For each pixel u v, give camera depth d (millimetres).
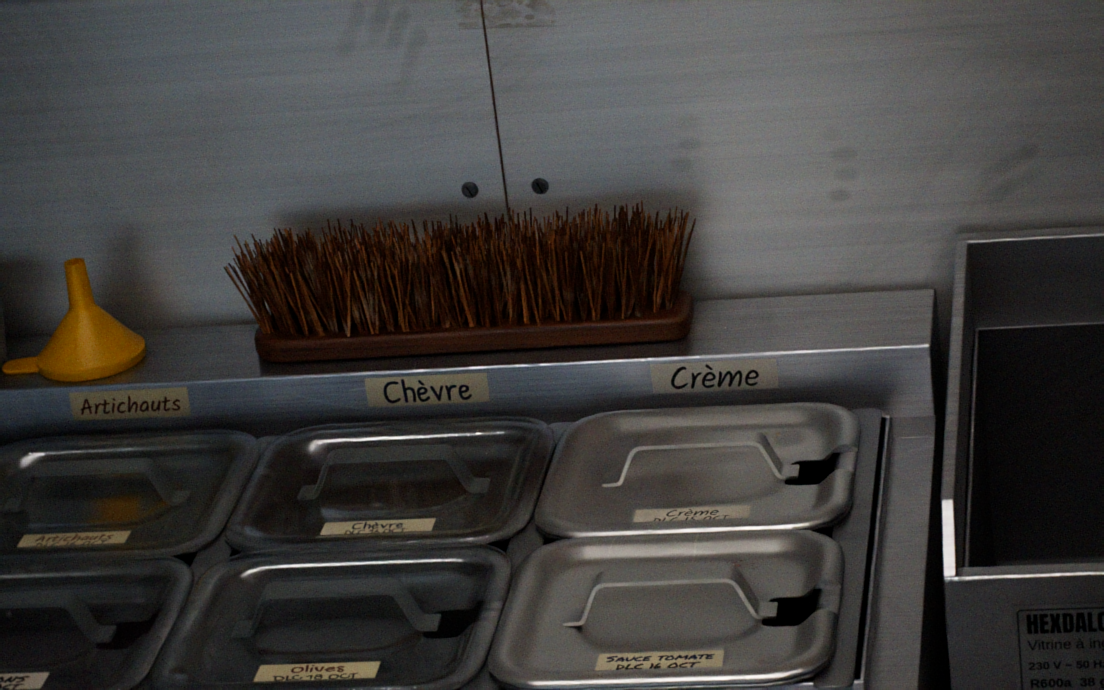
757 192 1903
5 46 1933
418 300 1894
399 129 1919
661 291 1869
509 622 1615
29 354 1971
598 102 1894
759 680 1537
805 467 1829
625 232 1893
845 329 1860
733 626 1611
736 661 1568
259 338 1912
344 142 1927
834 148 1885
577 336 1876
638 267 1859
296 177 1941
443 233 1890
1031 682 1561
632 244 1869
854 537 1676
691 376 1854
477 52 1892
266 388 1897
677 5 1863
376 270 1866
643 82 1885
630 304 1867
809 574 1641
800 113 1879
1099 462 1891
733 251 1921
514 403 1878
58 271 1990
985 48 1847
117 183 1960
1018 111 1860
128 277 1985
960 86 1859
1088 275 1872
